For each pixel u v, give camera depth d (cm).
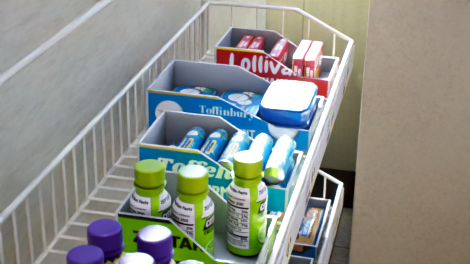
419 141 144.4
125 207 74.5
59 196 88.9
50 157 85.7
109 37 98.0
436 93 140.5
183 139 90.1
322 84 111.9
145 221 72.4
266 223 79.4
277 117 98.1
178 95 99.1
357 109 201.7
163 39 118.0
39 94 81.7
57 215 88.9
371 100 143.5
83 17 83.2
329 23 195.0
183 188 71.6
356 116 202.4
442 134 143.0
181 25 125.9
